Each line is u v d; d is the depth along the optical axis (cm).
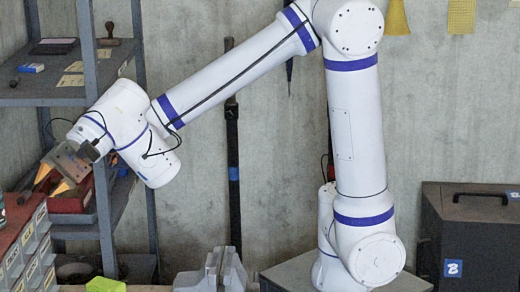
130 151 199.4
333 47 202.7
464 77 318.7
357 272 220.7
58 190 191.1
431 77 319.3
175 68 323.1
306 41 213.6
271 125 329.4
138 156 200.1
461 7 309.3
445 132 326.9
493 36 312.6
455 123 325.4
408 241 344.4
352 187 216.0
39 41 255.1
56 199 225.0
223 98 216.5
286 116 327.8
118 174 253.2
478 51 314.9
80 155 191.4
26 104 208.7
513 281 299.4
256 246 348.7
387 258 221.4
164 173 203.0
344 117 209.0
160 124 213.5
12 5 248.5
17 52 248.8
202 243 349.4
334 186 244.0
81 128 191.4
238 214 315.5
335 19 196.6
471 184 322.0
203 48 319.7
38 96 209.4
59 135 294.9
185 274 209.1
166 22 316.8
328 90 210.2
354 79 204.4
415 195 336.9
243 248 349.3
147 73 324.3
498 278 299.9
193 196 342.0
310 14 211.6
